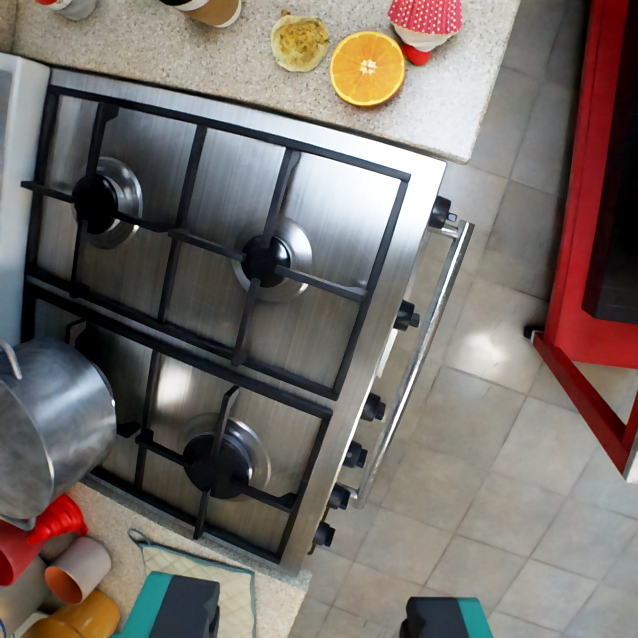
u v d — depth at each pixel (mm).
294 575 604
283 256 471
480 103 399
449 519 1501
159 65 466
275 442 555
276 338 522
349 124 434
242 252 473
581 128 955
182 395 574
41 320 610
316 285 452
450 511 1493
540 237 1225
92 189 509
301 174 471
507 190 1219
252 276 484
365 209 463
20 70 473
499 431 1385
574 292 1034
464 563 1530
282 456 558
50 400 463
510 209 1228
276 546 598
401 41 402
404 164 443
